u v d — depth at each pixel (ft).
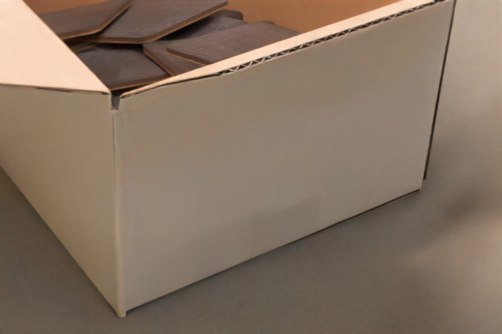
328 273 2.331
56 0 2.972
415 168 2.483
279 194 2.276
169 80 1.744
